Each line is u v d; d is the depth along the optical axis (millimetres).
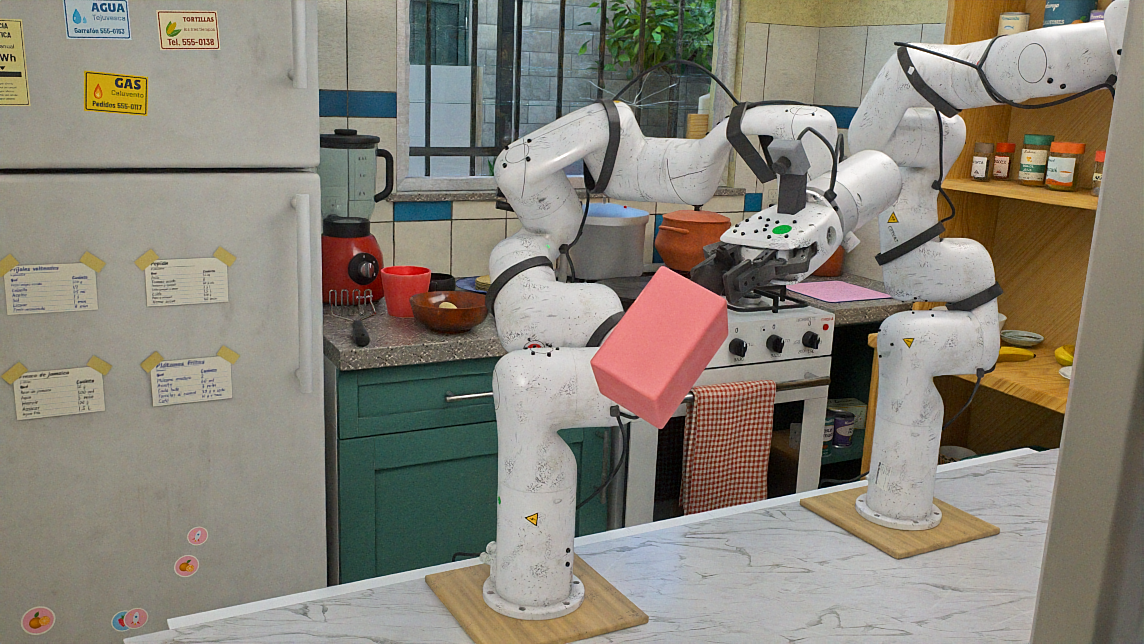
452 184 2621
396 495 2085
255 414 1810
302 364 1768
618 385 989
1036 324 2394
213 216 1704
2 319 1596
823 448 2633
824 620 1269
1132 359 83
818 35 2994
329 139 2203
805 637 1229
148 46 1604
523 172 1313
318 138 1756
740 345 2306
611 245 2479
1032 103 2362
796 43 2965
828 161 1219
